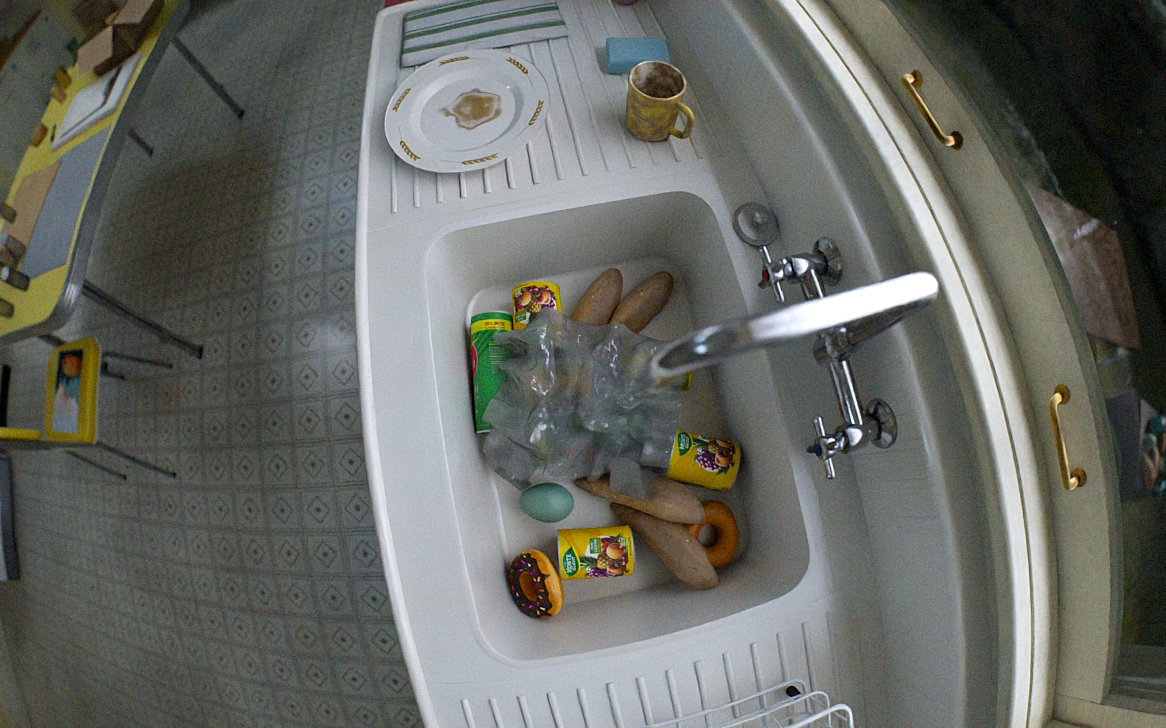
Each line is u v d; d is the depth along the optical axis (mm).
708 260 670
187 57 1467
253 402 1378
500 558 583
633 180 645
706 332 253
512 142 646
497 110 689
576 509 638
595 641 432
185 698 835
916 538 352
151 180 1807
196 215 1702
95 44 971
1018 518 260
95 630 859
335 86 1974
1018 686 177
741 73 616
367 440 495
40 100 1956
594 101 706
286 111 1926
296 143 1837
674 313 760
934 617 299
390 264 597
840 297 256
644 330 749
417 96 693
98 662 781
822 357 460
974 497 321
